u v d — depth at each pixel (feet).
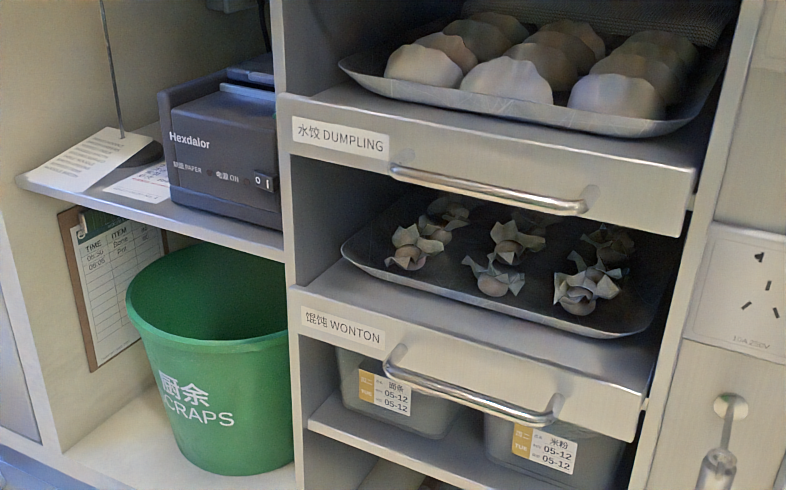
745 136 1.449
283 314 3.145
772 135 1.427
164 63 2.878
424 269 2.126
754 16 1.262
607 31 2.161
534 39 2.021
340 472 2.594
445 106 1.749
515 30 2.198
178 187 2.195
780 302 1.522
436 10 2.389
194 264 2.999
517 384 1.747
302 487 2.369
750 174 1.474
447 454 2.150
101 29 2.581
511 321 1.911
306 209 1.967
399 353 1.824
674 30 2.092
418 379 1.736
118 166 2.481
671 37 2.010
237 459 2.753
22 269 2.529
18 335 2.674
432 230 2.180
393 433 2.220
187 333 3.052
